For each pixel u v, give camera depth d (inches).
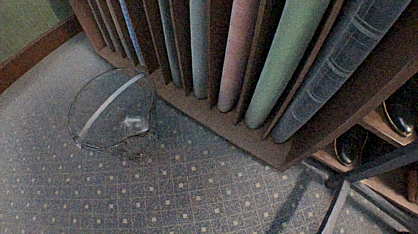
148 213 20.24
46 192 20.06
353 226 17.87
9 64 32.27
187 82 25.96
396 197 16.31
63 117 28.79
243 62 17.74
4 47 29.70
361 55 9.03
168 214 20.34
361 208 19.24
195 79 23.75
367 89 8.63
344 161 19.45
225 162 24.94
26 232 15.85
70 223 17.98
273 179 23.23
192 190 22.45
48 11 36.32
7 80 33.17
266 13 11.63
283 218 19.82
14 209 17.41
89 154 24.76
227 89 21.12
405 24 6.16
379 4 6.44
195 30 16.96
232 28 14.28
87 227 18.07
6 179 20.01
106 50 36.31
